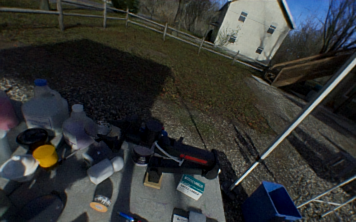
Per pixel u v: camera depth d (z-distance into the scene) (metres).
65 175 0.616
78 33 5.012
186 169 0.633
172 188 0.727
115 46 5.136
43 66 2.582
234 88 5.635
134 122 0.496
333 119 6.957
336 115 8.154
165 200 0.668
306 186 2.209
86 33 5.330
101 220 0.533
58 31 4.516
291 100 7.307
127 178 0.695
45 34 4.014
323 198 2.143
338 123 6.605
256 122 3.602
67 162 0.663
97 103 2.226
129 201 0.616
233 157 2.217
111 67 3.570
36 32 3.890
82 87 2.442
